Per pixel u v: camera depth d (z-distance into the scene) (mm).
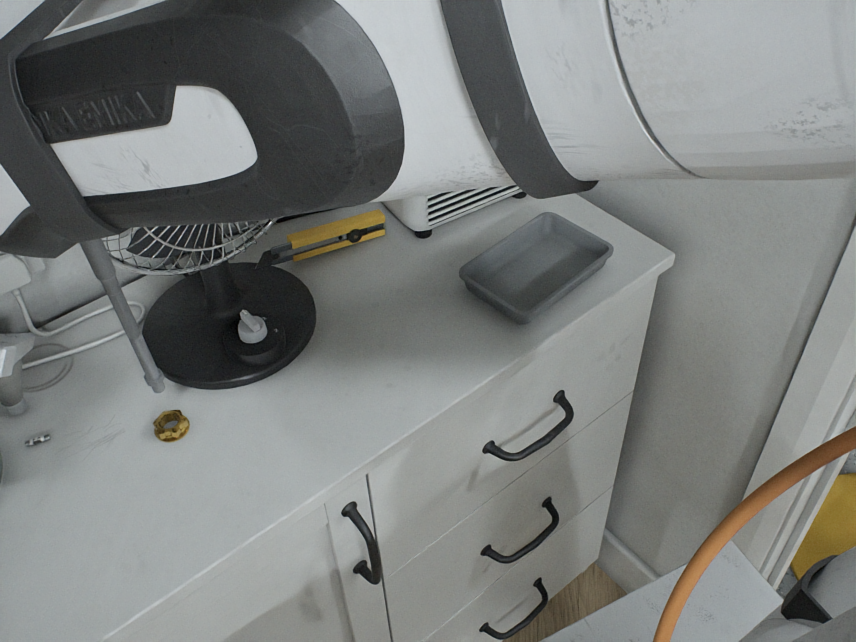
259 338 950
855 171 170
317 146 198
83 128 239
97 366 985
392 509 991
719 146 173
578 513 1432
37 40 256
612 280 1058
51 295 1043
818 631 340
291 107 193
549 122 190
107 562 801
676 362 1233
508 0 174
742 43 149
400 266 1092
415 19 184
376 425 907
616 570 1659
